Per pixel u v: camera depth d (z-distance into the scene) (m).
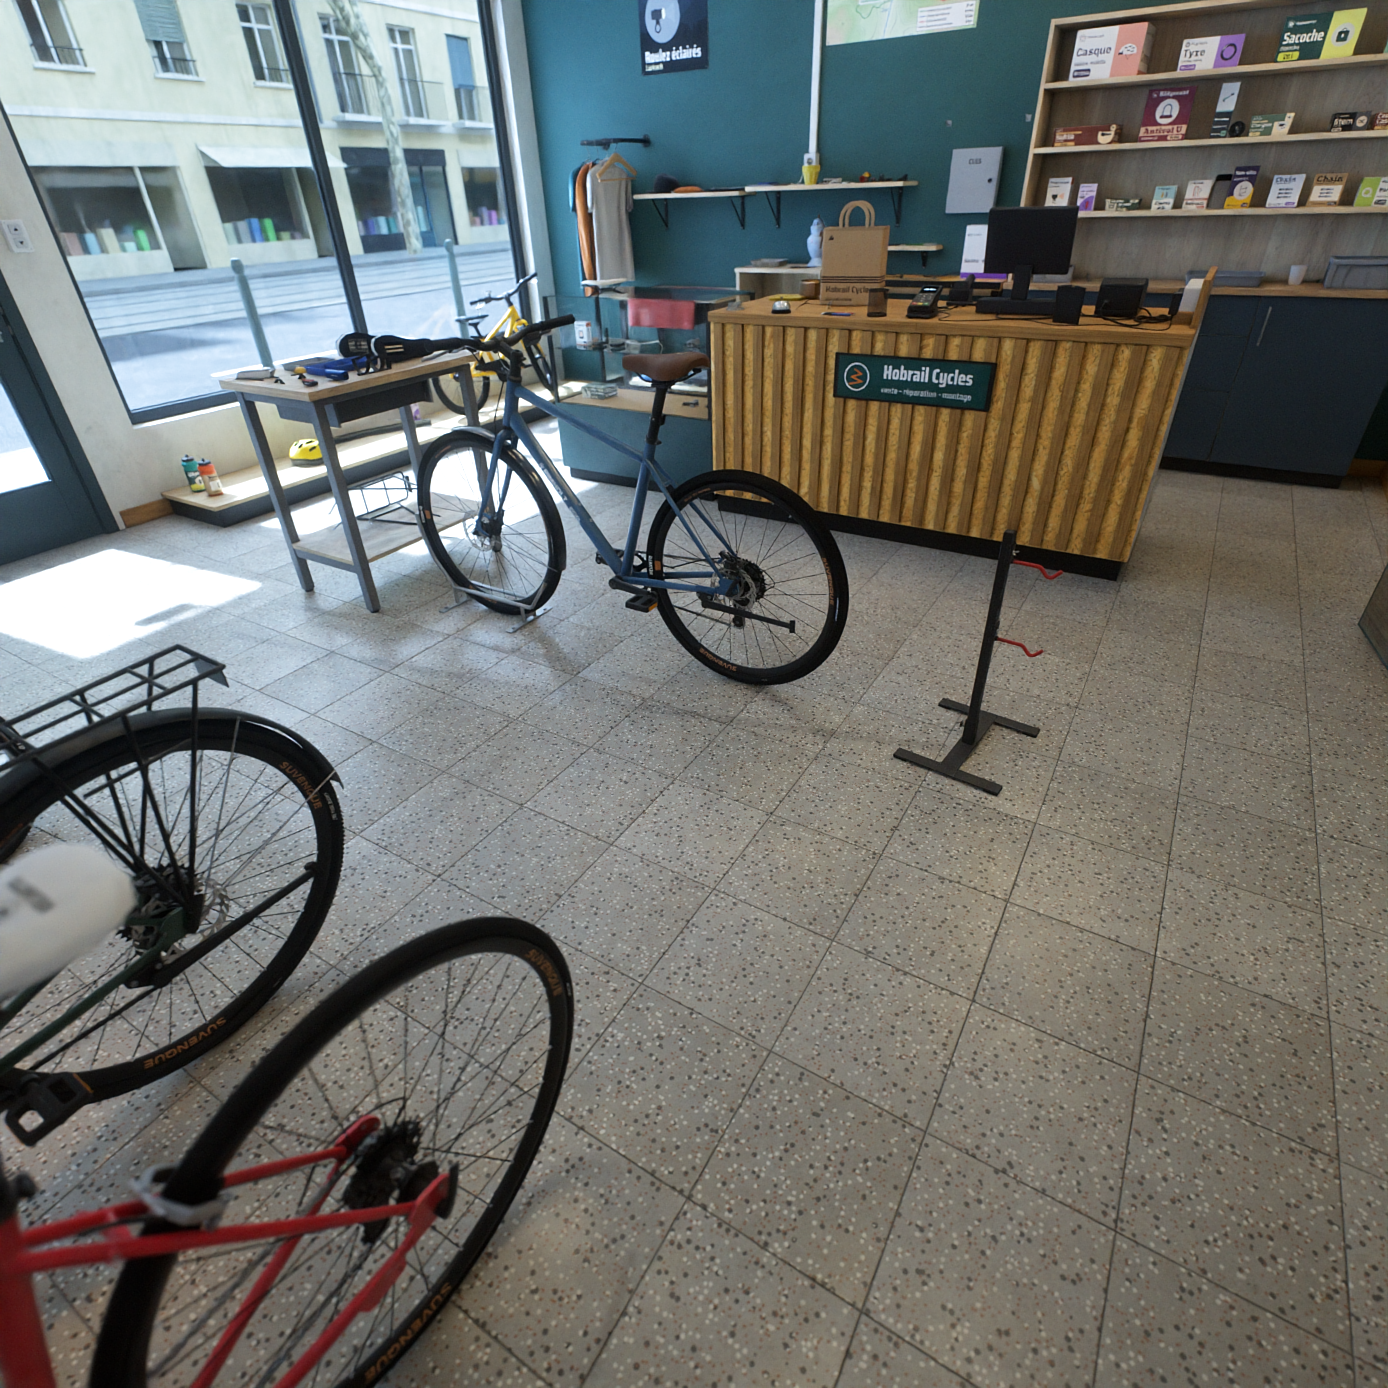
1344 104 3.498
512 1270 1.188
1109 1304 1.129
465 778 2.200
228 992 1.625
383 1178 0.980
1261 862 1.840
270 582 3.386
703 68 4.801
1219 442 4.063
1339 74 3.463
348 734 2.400
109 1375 0.689
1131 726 2.309
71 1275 1.201
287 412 2.981
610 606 3.086
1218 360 3.902
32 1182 0.591
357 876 1.893
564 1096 1.416
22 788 1.113
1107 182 4.056
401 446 4.740
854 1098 1.395
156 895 1.264
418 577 3.382
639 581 2.571
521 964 1.661
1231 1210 1.227
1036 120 3.883
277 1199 1.284
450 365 3.053
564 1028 1.236
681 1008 1.560
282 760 1.465
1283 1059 1.432
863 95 4.438
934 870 1.851
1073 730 2.301
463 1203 1.270
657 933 1.720
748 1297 1.150
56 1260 0.610
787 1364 1.083
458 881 1.869
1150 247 4.093
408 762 2.271
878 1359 1.085
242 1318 0.884
